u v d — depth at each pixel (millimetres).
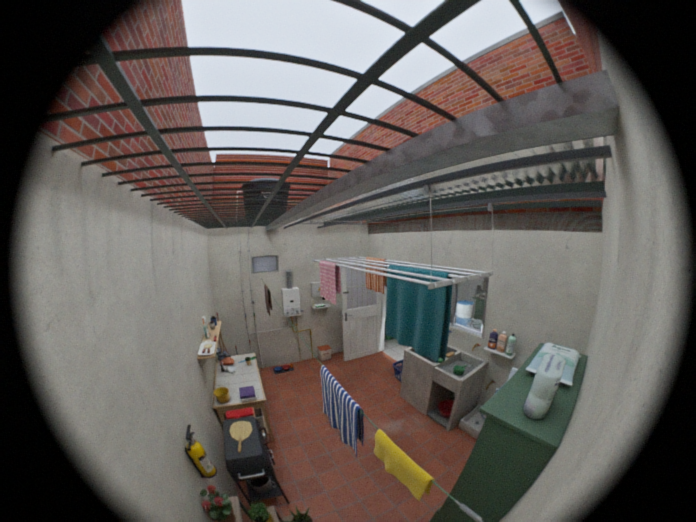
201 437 1117
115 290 561
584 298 1334
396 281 1710
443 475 1526
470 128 397
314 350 4399
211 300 3214
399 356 4390
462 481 665
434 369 2460
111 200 518
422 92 2844
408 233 3647
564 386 598
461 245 2730
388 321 1813
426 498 1281
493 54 1598
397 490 1434
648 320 84
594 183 684
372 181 818
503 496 458
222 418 1808
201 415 1321
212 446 1266
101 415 297
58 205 240
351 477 1643
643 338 87
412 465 442
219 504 576
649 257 98
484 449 609
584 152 343
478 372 2247
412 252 3600
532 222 1822
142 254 850
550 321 1668
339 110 417
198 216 1842
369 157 4444
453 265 2877
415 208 1909
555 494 123
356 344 4347
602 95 135
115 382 430
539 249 1780
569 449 207
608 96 128
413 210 1934
